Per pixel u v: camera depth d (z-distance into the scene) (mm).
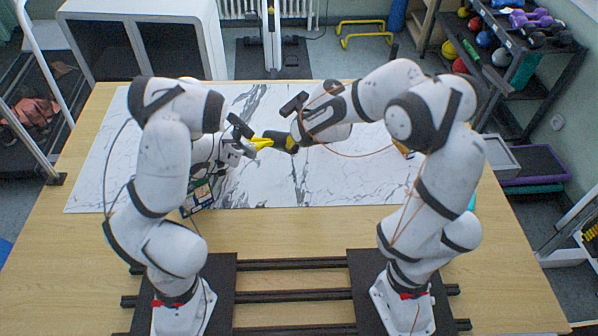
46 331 1096
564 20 2232
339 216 1377
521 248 1305
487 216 1390
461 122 718
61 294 1168
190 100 807
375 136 1651
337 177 1494
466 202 764
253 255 1267
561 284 1998
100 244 1283
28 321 1114
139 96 790
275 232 1327
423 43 3288
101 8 2063
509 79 2153
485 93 2381
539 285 1218
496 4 2350
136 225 822
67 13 2044
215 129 843
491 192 1463
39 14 3408
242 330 1079
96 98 1786
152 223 851
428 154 718
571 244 2158
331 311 1150
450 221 793
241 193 1433
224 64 2643
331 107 909
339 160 1554
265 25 2711
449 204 758
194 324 1048
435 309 1124
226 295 1139
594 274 2040
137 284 1194
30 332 1094
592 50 2051
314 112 966
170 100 798
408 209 845
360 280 1179
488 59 2595
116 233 841
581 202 2025
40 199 1400
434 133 683
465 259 1273
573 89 2192
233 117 1223
